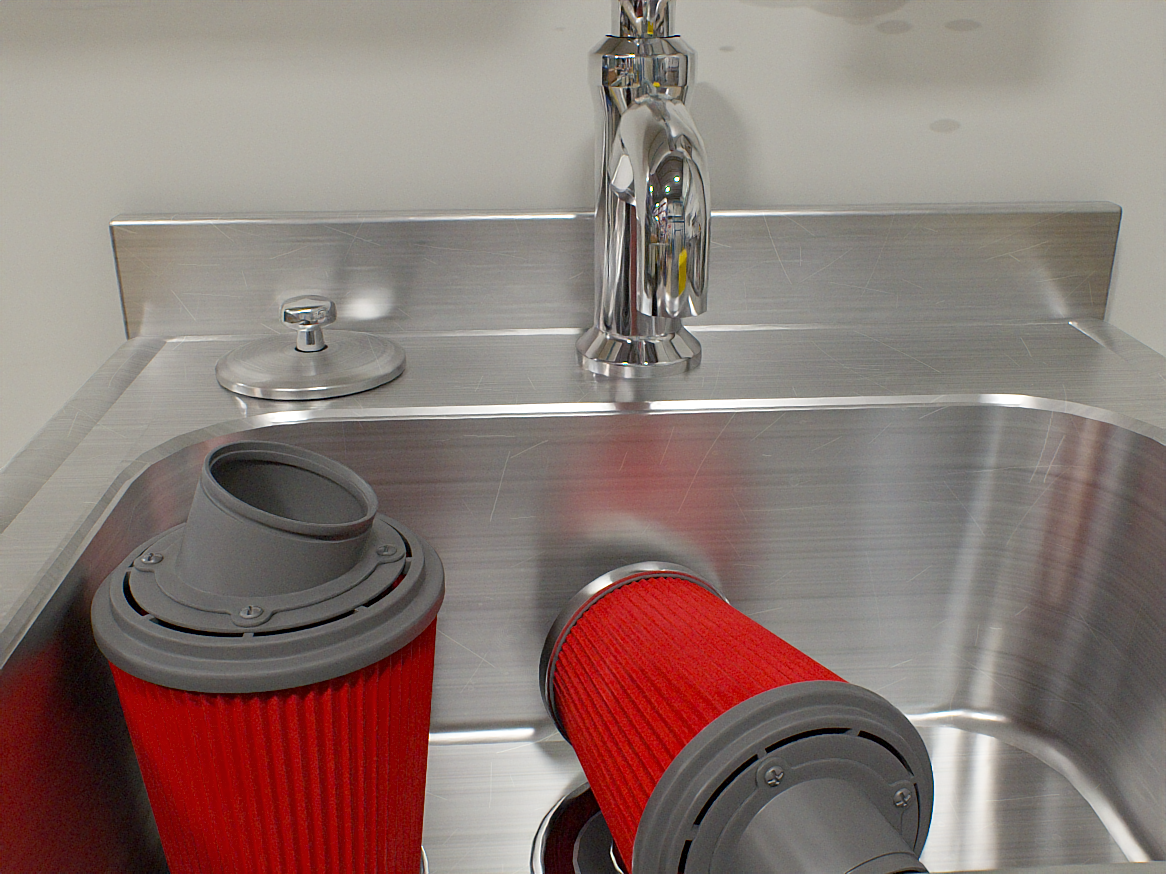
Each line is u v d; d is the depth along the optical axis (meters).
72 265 0.473
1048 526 0.416
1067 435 0.406
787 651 0.342
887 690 0.441
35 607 0.282
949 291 0.485
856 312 0.486
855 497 0.418
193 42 0.445
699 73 0.462
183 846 0.307
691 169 0.332
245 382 0.408
